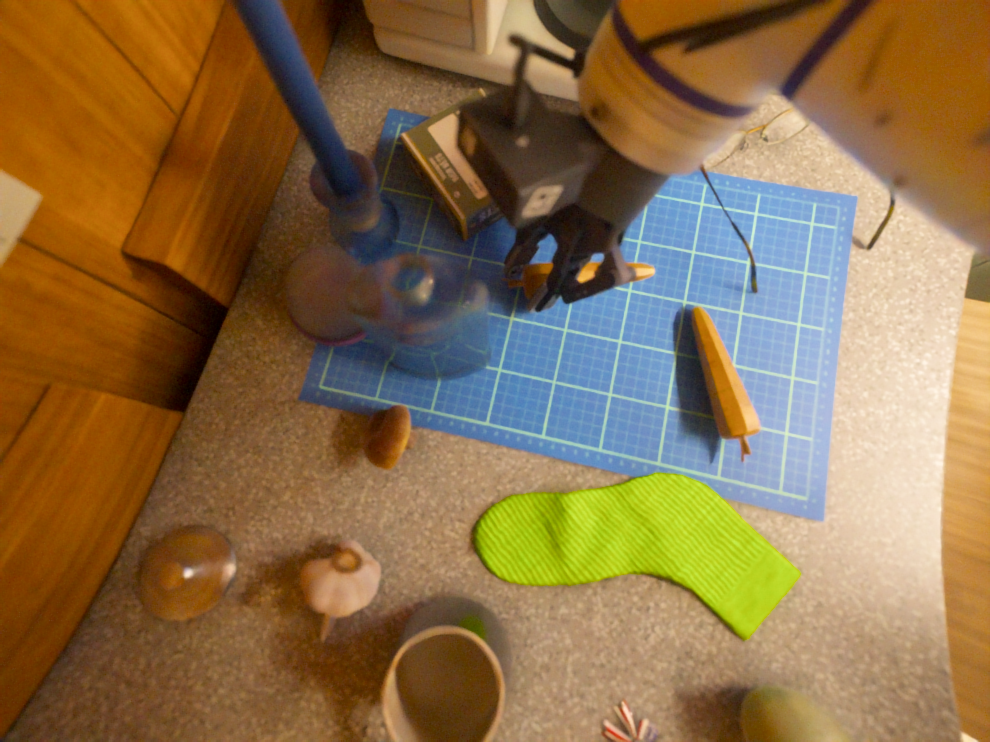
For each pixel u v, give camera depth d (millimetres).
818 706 399
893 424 483
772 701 396
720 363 468
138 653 443
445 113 507
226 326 504
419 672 427
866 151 265
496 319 503
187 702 435
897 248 521
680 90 293
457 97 560
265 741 429
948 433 625
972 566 595
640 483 463
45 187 368
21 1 350
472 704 422
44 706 438
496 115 304
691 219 526
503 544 454
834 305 506
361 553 431
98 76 387
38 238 371
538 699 434
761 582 448
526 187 289
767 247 519
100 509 428
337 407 484
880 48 238
